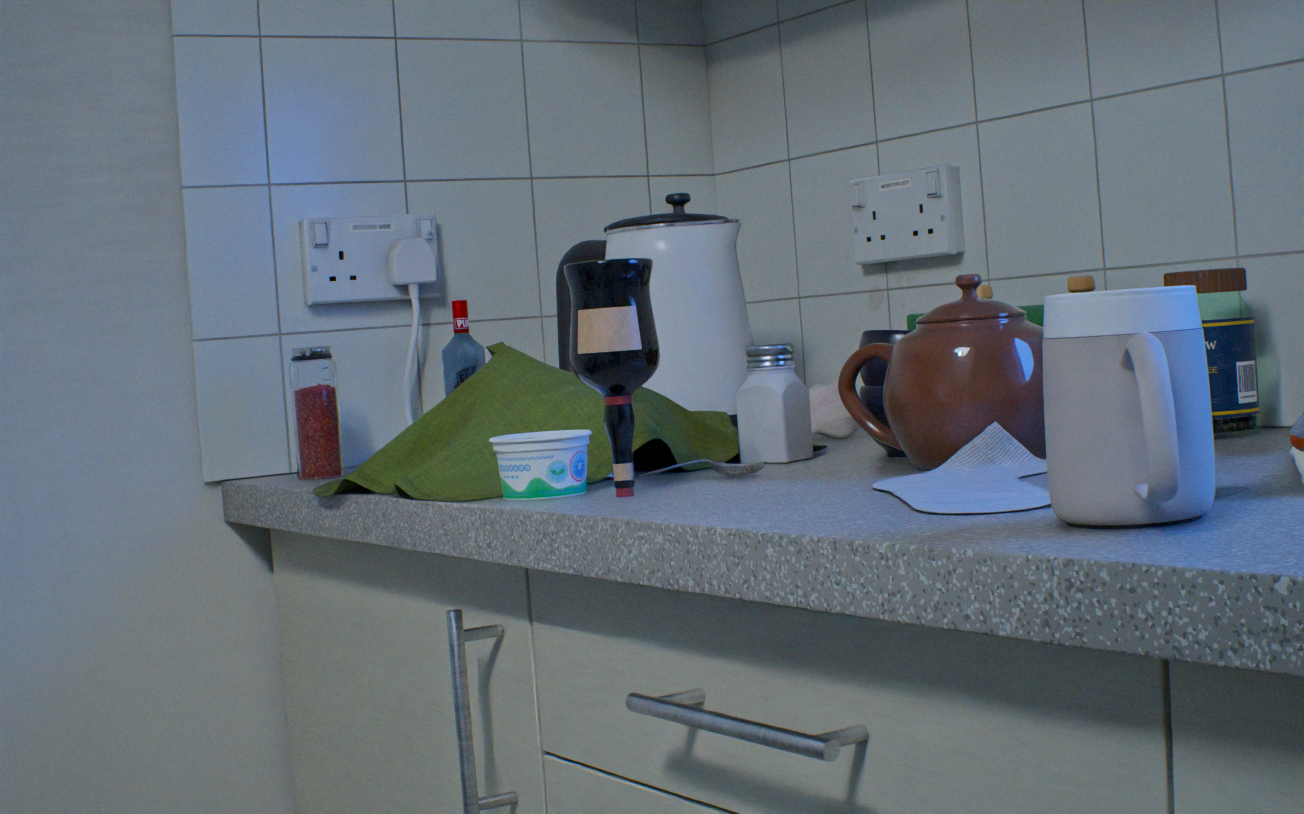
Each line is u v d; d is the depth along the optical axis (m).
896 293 1.793
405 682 1.488
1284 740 0.723
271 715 1.761
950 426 1.224
